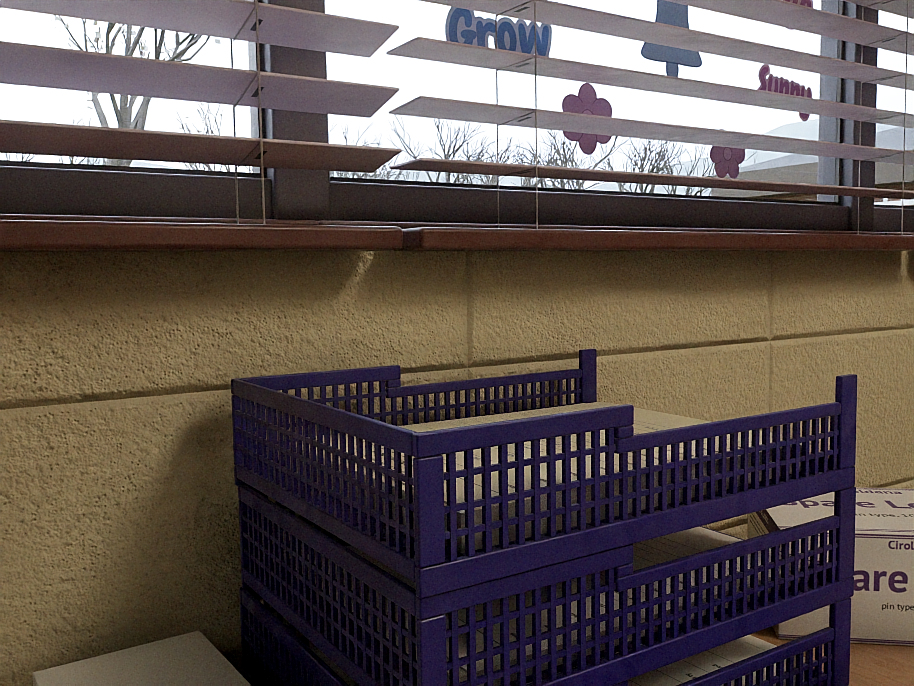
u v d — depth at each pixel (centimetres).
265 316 63.2
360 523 42.9
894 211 112.6
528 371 76.9
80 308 56.3
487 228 66.8
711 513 48.4
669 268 85.9
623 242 74.3
